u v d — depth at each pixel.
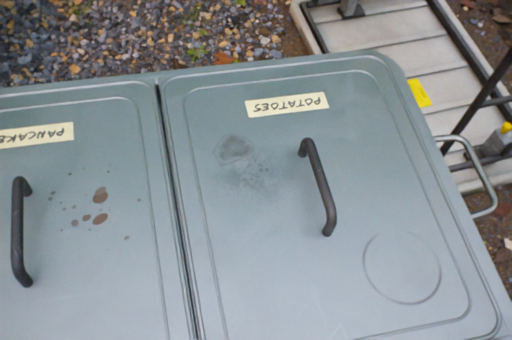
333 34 1.925
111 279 0.460
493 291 0.489
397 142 0.561
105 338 0.434
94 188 0.505
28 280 0.443
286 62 0.618
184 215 0.496
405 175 0.540
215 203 0.507
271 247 0.488
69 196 0.499
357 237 0.500
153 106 0.561
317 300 0.465
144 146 0.534
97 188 0.505
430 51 1.918
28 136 0.529
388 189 0.530
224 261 0.477
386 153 0.553
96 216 0.490
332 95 0.588
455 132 1.360
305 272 0.478
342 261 0.486
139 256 0.473
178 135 0.544
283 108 0.573
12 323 0.435
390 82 0.605
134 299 0.453
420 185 0.535
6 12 1.881
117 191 0.505
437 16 2.009
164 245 0.481
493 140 1.611
